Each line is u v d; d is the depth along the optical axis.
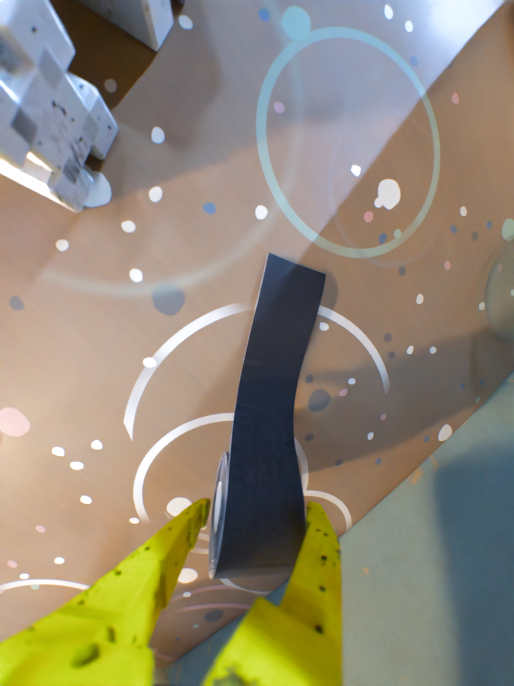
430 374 0.120
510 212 0.109
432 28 0.080
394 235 0.097
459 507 0.105
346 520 0.133
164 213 0.077
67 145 0.054
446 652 0.071
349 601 0.104
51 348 0.078
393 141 0.088
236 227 0.083
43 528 0.092
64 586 0.102
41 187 0.056
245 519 0.064
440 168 0.095
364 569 0.112
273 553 0.063
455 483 0.114
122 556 0.104
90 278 0.076
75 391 0.083
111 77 0.064
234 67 0.071
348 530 0.134
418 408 0.124
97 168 0.069
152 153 0.072
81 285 0.076
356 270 0.097
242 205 0.082
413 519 0.115
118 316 0.081
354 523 0.135
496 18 0.085
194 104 0.071
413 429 0.127
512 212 0.109
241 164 0.078
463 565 0.087
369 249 0.096
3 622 0.099
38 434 0.084
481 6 0.082
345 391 0.110
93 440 0.089
